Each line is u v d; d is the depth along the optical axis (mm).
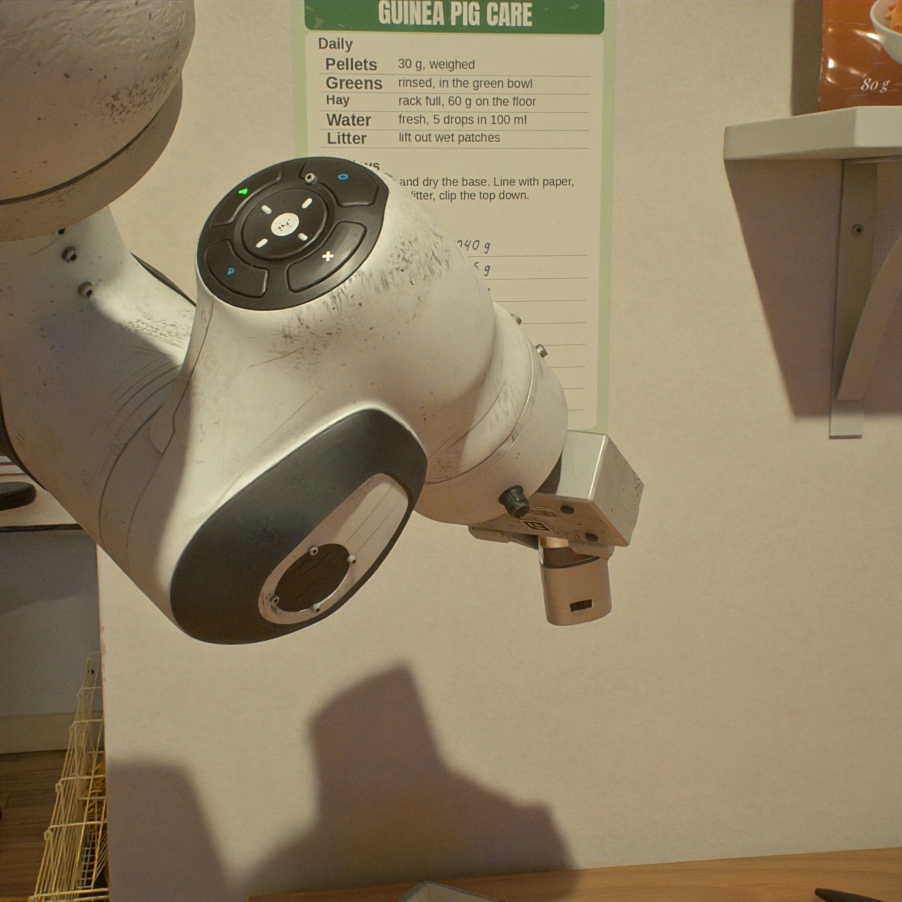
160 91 394
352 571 554
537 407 606
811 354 1028
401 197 519
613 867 1048
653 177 988
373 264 498
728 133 981
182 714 997
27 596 3470
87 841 2535
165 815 1007
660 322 1006
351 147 951
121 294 579
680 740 1062
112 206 933
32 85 359
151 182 934
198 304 519
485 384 572
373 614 1008
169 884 1016
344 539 539
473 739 1036
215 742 1004
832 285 1022
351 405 526
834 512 1052
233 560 518
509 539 740
